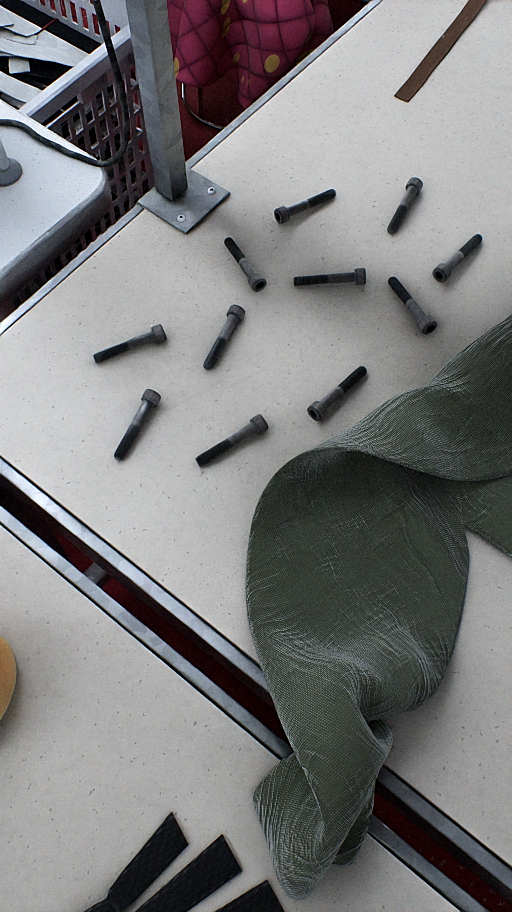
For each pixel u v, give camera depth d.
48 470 0.734
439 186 0.882
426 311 0.808
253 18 1.697
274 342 0.794
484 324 0.800
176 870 0.589
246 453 0.740
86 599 0.680
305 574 0.682
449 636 0.656
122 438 0.739
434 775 0.615
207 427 0.752
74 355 0.790
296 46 1.700
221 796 0.611
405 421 0.702
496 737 0.627
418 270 0.831
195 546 0.700
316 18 1.726
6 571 0.692
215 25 1.710
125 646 0.662
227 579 0.686
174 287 0.825
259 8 1.667
